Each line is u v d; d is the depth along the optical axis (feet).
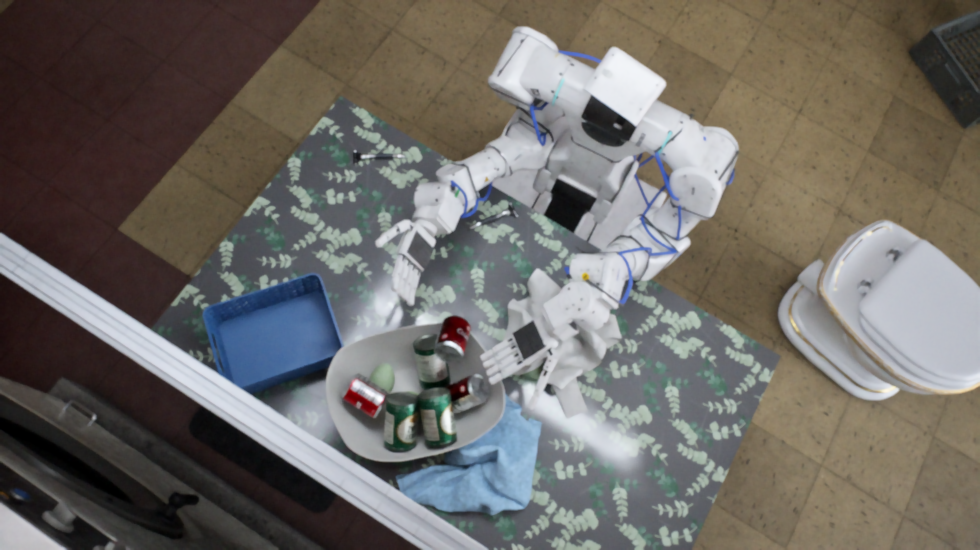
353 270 6.063
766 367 6.109
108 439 6.524
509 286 6.140
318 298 5.938
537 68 5.076
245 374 5.687
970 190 9.607
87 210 8.441
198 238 8.450
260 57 9.306
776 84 9.883
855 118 9.817
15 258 2.838
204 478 7.028
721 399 5.984
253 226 6.111
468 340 5.642
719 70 9.874
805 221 9.236
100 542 3.326
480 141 9.194
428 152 6.482
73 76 8.983
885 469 8.285
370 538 7.562
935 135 9.843
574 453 5.736
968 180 9.655
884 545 8.007
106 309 2.783
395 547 7.555
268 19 9.501
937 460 8.374
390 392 5.748
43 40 9.108
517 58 5.140
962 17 9.919
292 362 5.750
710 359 6.088
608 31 9.921
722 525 7.922
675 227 5.643
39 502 3.316
